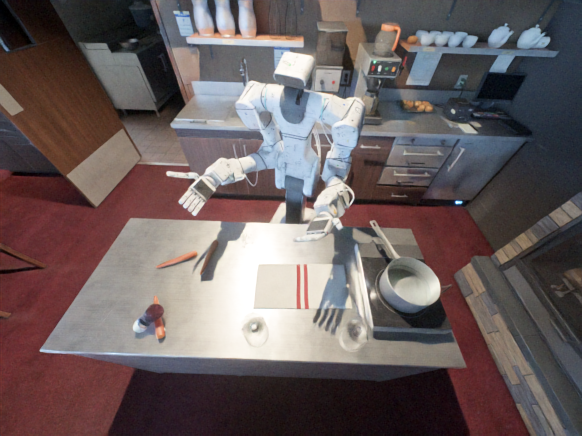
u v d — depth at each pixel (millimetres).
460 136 1809
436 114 2043
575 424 1071
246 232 1096
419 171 2100
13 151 2393
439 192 2323
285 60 761
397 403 1364
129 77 3277
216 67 2037
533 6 1668
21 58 1653
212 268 963
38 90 1770
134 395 1358
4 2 1555
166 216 2309
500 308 1463
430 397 1387
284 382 1419
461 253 2099
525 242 1434
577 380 1147
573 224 1172
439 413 1338
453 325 1672
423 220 2362
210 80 2121
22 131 1686
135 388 1380
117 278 922
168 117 3755
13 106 1624
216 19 1658
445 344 791
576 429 1059
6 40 1644
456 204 2478
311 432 1270
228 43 1677
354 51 1913
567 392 1152
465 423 1312
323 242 1068
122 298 869
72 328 794
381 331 814
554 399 1148
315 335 799
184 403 1339
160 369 1234
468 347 1577
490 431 1292
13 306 1682
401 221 2345
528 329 1351
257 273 949
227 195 2526
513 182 1966
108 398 1346
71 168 2061
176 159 2972
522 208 1879
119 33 3393
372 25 1779
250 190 2362
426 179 2171
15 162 2508
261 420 1298
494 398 1392
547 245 1316
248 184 2297
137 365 1107
